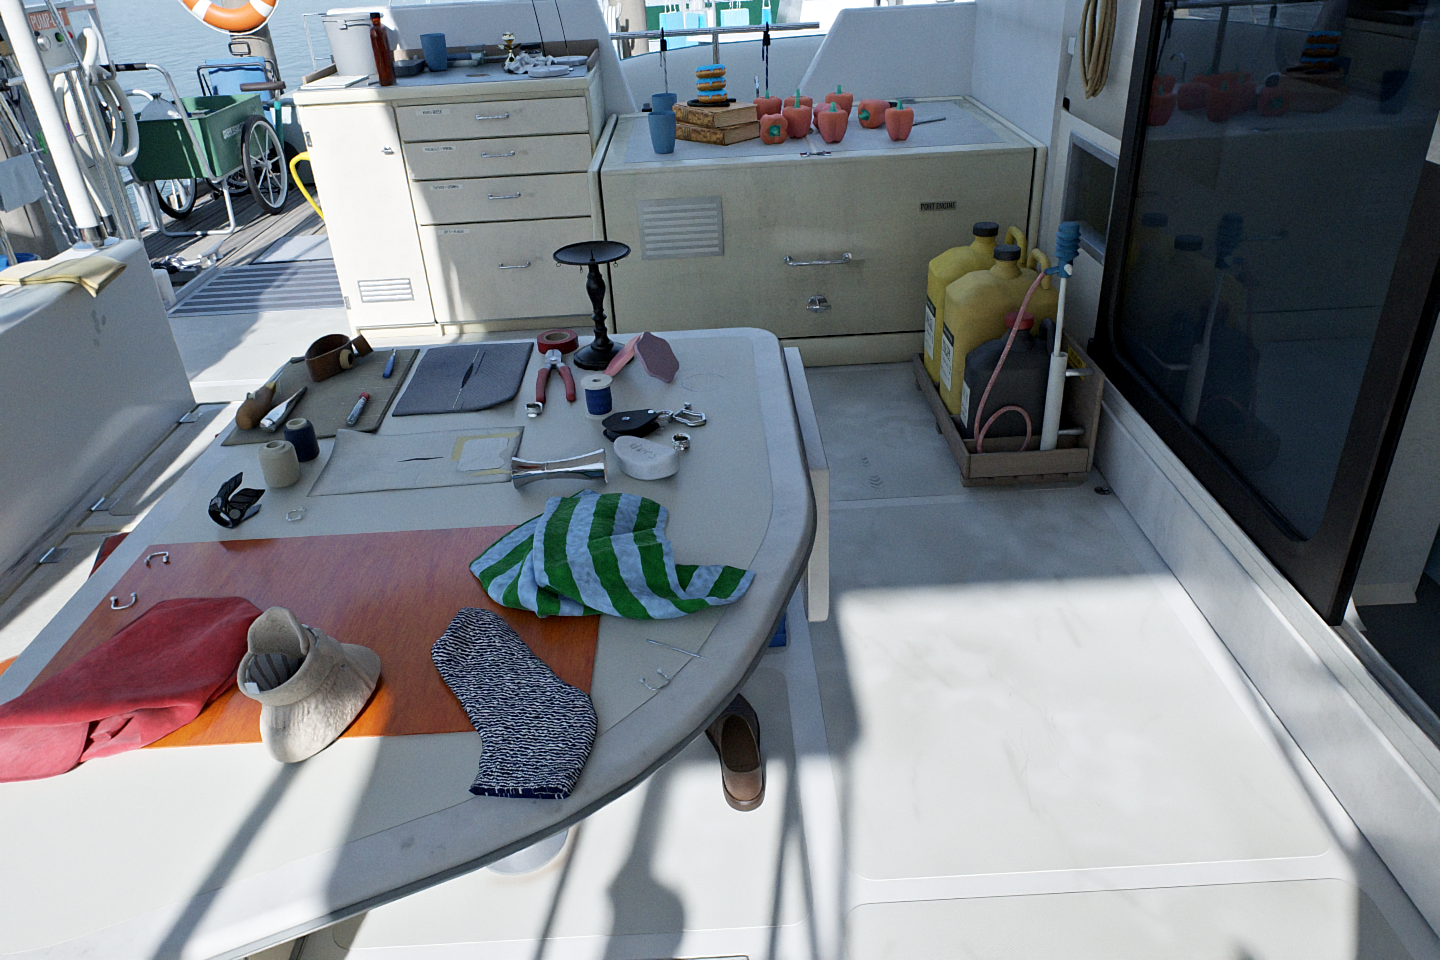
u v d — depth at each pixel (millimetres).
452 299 3581
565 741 807
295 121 5757
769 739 1815
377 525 1130
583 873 1580
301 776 799
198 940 674
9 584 1550
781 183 2976
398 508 1161
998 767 1731
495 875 1585
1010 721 1826
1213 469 2020
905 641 2037
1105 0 2406
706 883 1553
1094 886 1517
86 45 4371
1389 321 1469
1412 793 1448
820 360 3252
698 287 3124
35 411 1630
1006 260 2567
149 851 741
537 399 1384
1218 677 1900
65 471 1696
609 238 3043
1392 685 1558
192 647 915
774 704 1894
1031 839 1596
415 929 1506
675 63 4141
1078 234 2262
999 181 2990
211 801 781
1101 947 1427
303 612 989
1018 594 2155
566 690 858
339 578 1038
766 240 3057
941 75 3738
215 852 737
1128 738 1775
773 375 1441
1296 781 1675
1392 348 1466
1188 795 1658
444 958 1464
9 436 1567
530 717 831
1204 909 1472
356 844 738
